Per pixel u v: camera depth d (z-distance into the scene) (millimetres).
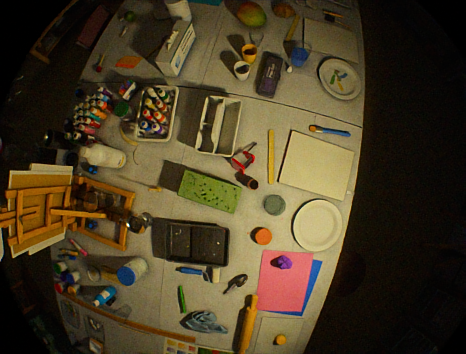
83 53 1504
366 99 1560
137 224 767
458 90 1594
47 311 1507
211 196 741
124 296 814
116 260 812
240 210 821
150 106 737
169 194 815
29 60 1459
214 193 741
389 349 1387
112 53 804
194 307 820
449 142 1586
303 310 828
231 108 813
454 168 1589
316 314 831
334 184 817
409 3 1215
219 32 814
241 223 822
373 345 1583
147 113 710
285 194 824
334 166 817
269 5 817
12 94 311
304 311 830
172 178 816
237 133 819
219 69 816
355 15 826
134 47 807
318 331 1566
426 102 1576
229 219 821
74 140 682
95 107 738
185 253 814
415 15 1375
